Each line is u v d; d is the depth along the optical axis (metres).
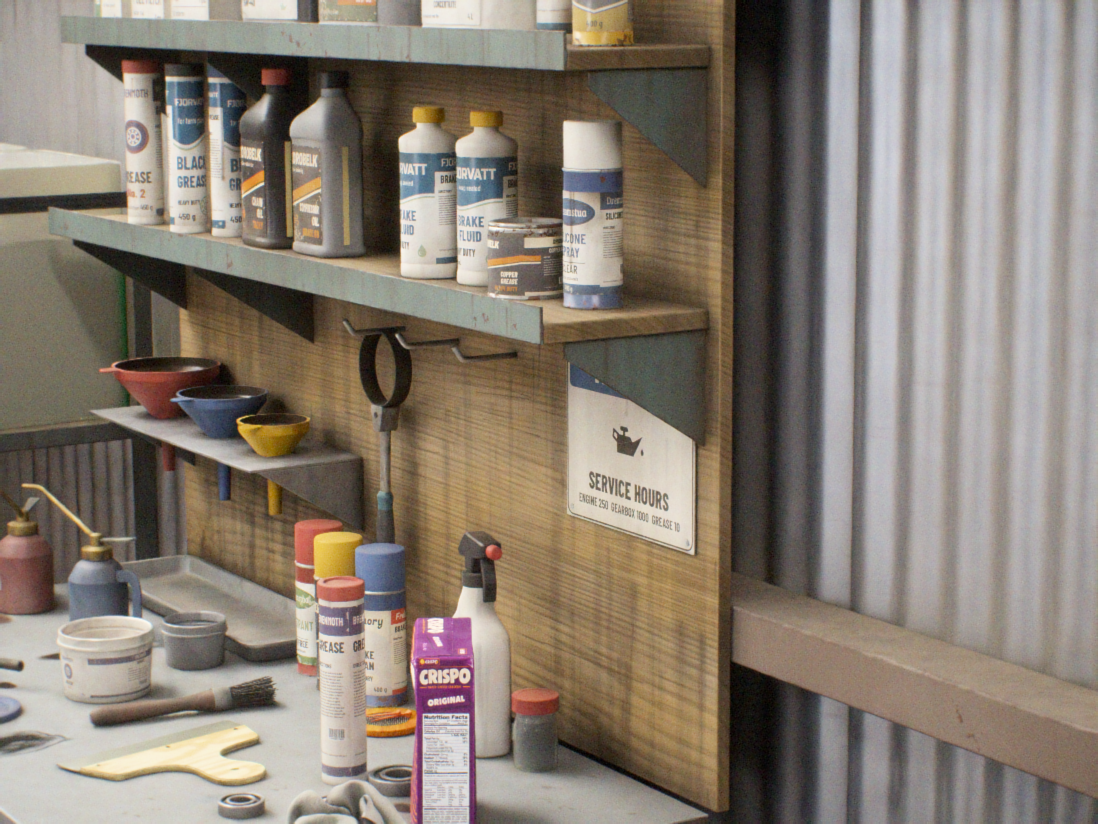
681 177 2.745
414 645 2.714
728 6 2.657
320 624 2.884
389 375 3.356
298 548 3.339
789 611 2.753
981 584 2.597
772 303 2.855
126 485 4.491
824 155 2.726
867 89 2.658
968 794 2.639
